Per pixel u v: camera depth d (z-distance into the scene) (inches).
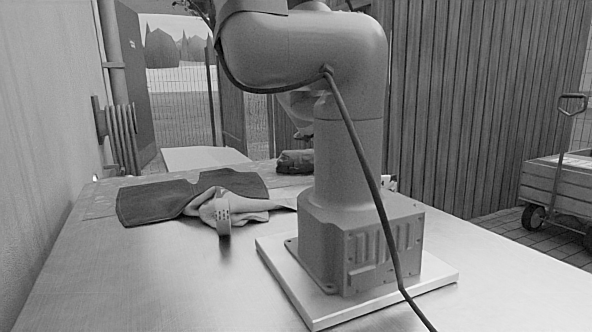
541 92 101.52
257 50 12.06
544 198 87.73
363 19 13.33
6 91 19.29
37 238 20.88
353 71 13.22
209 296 14.56
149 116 196.41
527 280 15.25
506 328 12.38
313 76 12.59
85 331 12.65
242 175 32.19
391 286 14.08
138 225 21.93
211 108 224.96
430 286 14.47
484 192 99.56
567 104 109.41
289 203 24.98
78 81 44.00
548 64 100.10
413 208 14.60
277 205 23.90
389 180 26.05
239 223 21.52
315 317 12.34
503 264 16.58
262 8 12.21
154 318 13.27
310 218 14.32
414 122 82.02
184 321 13.07
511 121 98.07
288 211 23.77
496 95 92.61
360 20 13.23
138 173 56.85
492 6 84.61
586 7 102.51
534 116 102.61
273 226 21.39
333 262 13.69
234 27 12.15
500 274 15.75
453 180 92.18
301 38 12.30
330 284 13.96
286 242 17.64
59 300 14.49
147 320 13.17
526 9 90.56
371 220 13.46
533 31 93.76
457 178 92.70
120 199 26.40
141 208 24.45
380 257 13.69
